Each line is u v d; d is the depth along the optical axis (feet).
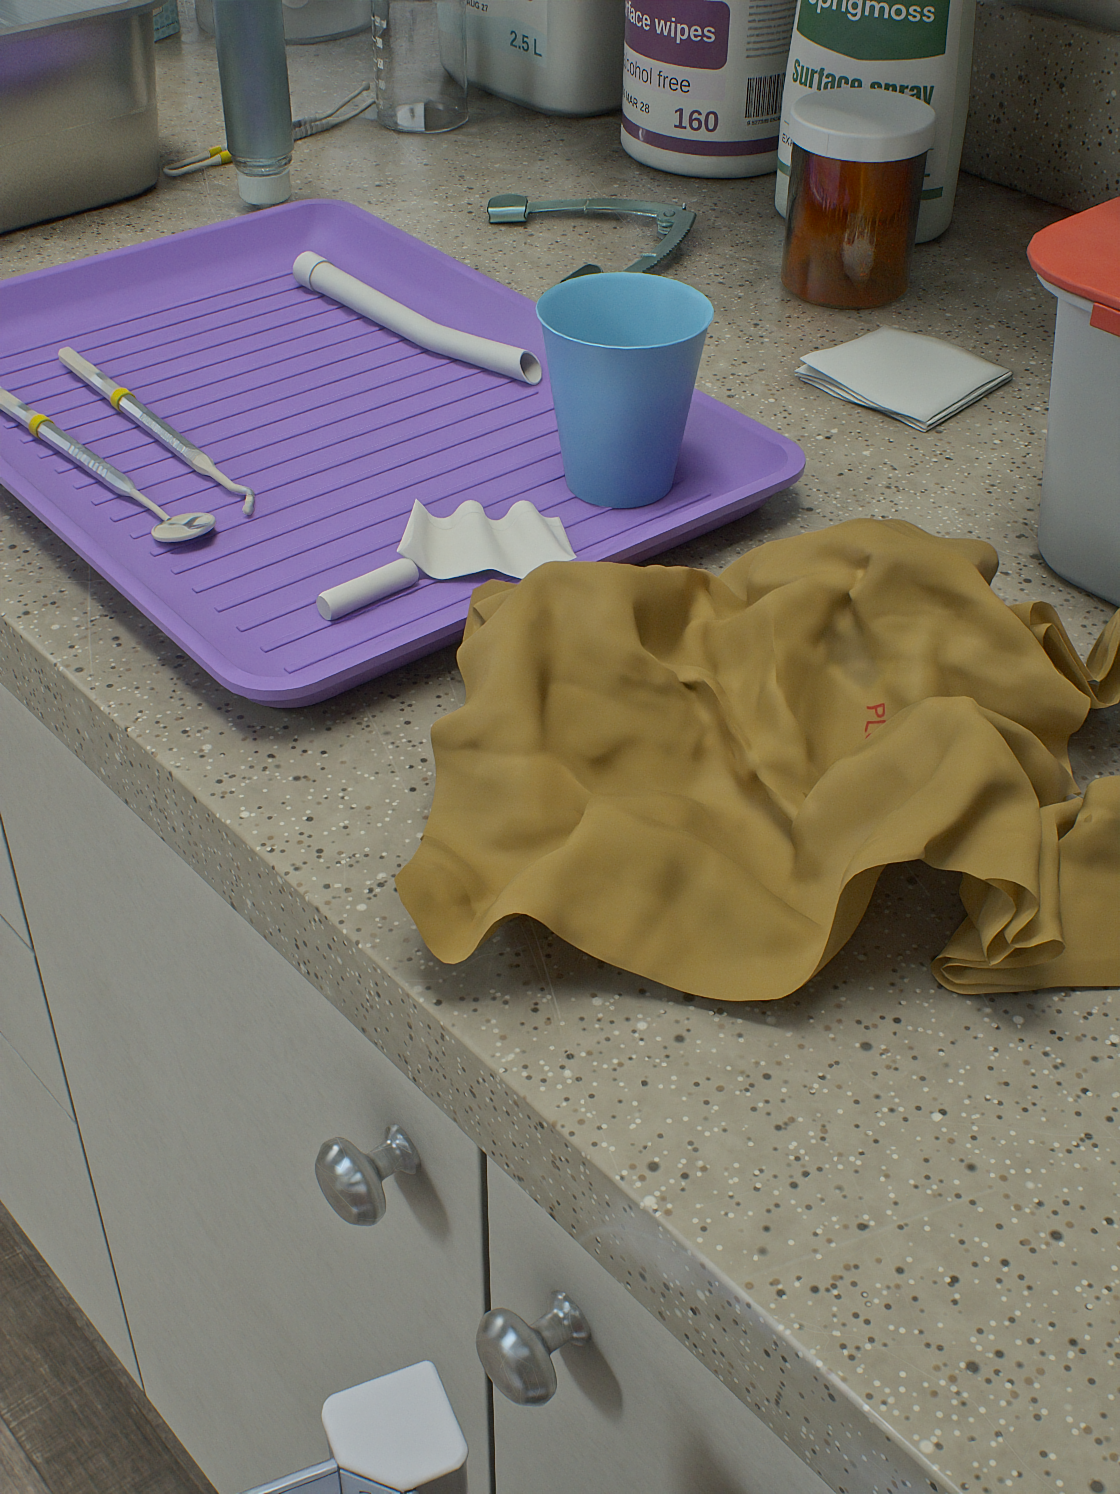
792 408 2.454
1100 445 1.959
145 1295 3.551
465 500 2.229
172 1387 3.716
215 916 2.288
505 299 2.569
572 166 3.185
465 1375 2.269
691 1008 1.557
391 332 2.612
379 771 1.815
